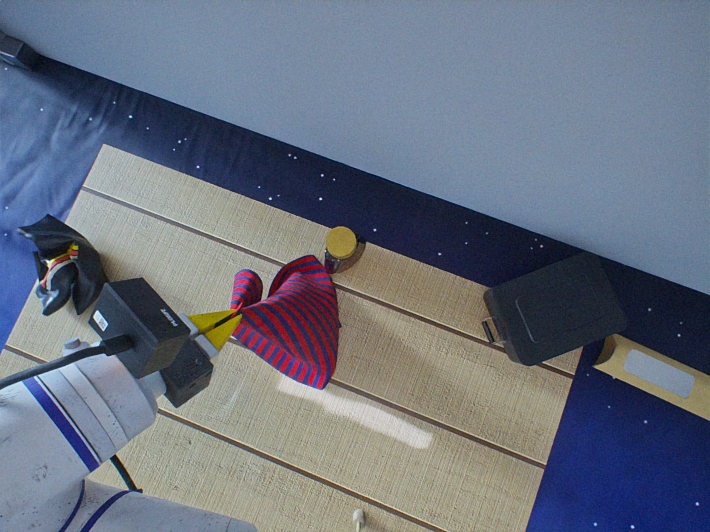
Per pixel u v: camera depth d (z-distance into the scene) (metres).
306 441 0.603
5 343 0.637
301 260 0.627
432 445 0.597
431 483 0.590
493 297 0.571
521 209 0.574
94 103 0.688
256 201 0.655
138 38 0.512
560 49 0.290
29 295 0.645
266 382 0.616
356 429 0.603
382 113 0.465
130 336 0.265
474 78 0.352
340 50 0.384
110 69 0.647
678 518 0.576
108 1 0.454
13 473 0.239
